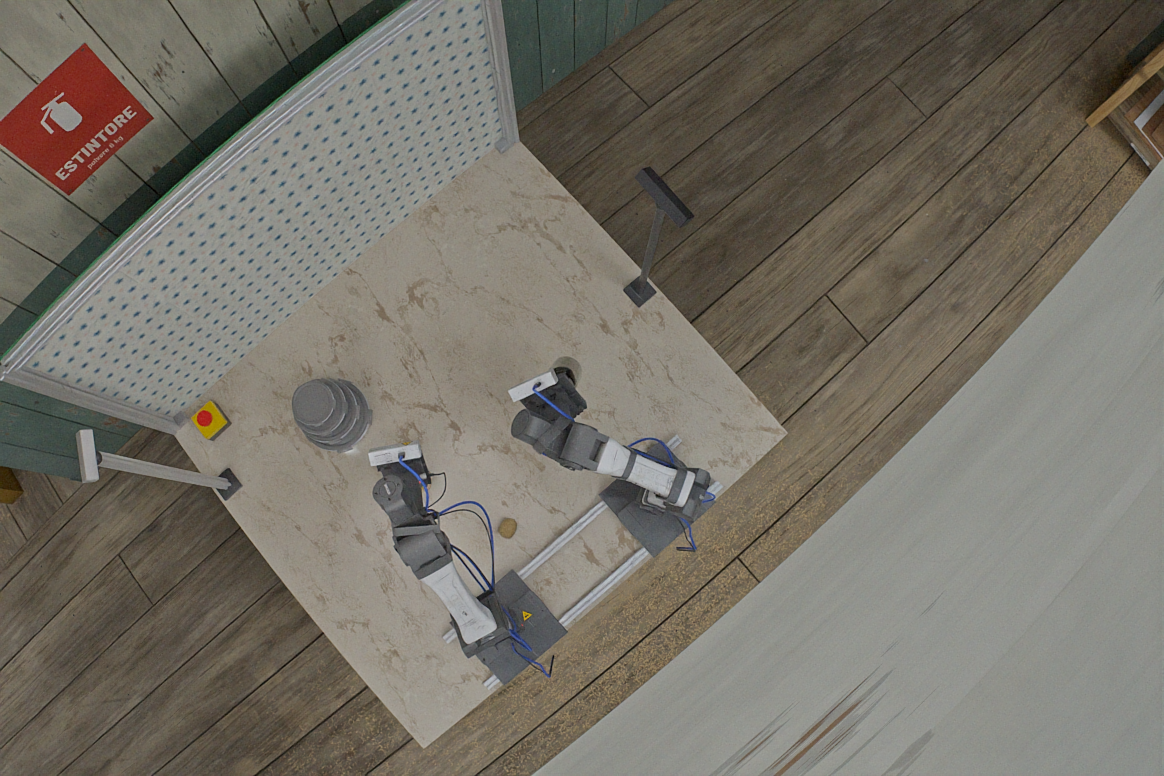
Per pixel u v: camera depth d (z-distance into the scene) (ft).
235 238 5.696
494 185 7.537
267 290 6.666
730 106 10.194
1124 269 1.155
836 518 1.428
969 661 0.504
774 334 9.766
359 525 7.090
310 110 5.137
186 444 7.183
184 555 9.358
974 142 10.165
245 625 9.243
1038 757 0.482
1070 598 0.498
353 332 7.335
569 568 7.046
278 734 9.057
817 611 1.029
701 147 10.106
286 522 7.089
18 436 7.526
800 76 10.269
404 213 7.389
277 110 4.820
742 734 0.834
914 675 0.556
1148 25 10.555
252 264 6.161
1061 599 0.498
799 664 0.900
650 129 10.138
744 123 10.159
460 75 6.115
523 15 8.322
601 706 9.140
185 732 9.036
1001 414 1.114
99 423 8.687
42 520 9.394
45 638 9.172
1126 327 0.922
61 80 4.680
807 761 0.567
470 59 6.020
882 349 9.746
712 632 1.394
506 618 5.740
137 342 5.745
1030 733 0.485
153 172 6.223
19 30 4.090
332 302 7.375
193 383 6.946
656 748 1.019
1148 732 0.483
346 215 6.646
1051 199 10.062
